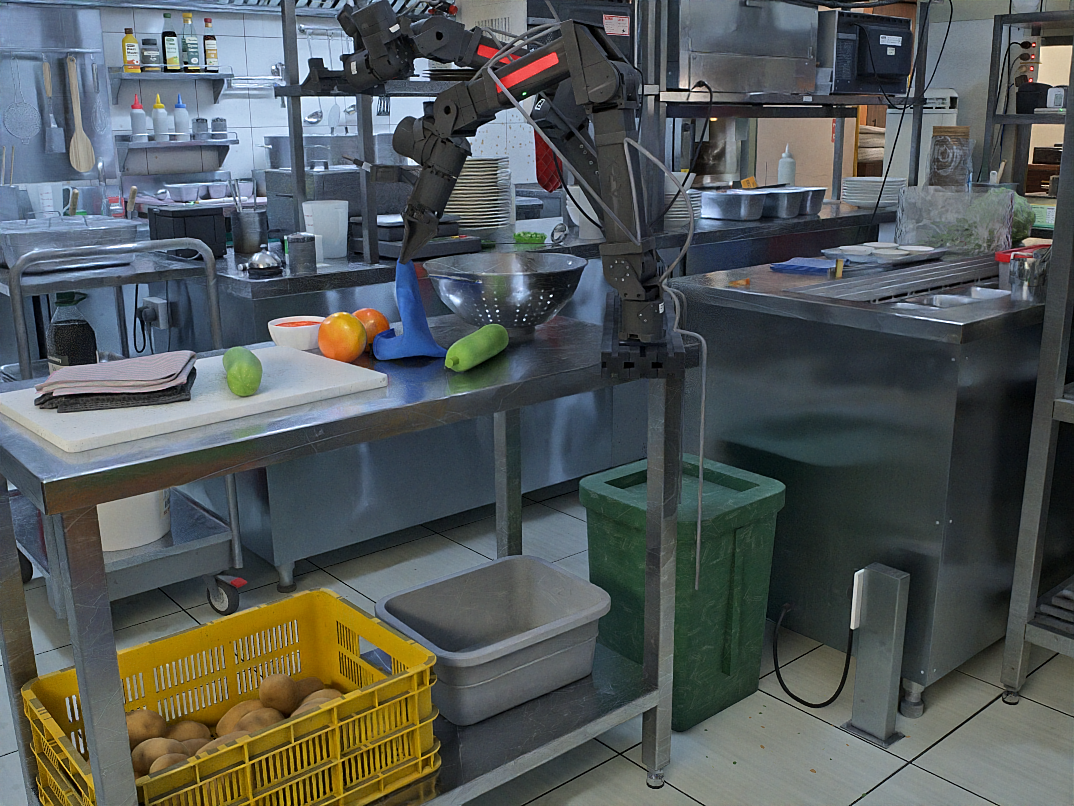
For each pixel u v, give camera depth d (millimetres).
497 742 1732
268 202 3235
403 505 2915
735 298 2286
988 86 4823
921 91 4253
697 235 3478
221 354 1700
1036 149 6922
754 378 2295
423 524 3275
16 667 1562
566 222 3654
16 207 3582
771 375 2258
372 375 1483
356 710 1537
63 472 1128
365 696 1543
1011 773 1986
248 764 1416
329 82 1668
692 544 2011
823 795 1935
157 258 2698
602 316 3271
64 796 1490
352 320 1595
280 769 1573
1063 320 1988
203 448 1213
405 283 1655
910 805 1900
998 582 2223
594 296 3232
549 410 3203
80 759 1363
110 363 1439
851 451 2136
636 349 1511
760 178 5958
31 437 1256
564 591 2014
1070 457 2347
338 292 2652
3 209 3721
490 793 1955
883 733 2089
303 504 2706
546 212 5179
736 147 5809
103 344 3802
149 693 1685
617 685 1905
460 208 3247
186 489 3082
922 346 1972
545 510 3382
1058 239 1966
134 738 1586
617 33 3151
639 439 3494
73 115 4292
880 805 1902
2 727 2172
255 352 1641
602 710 1824
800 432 2226
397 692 1583
